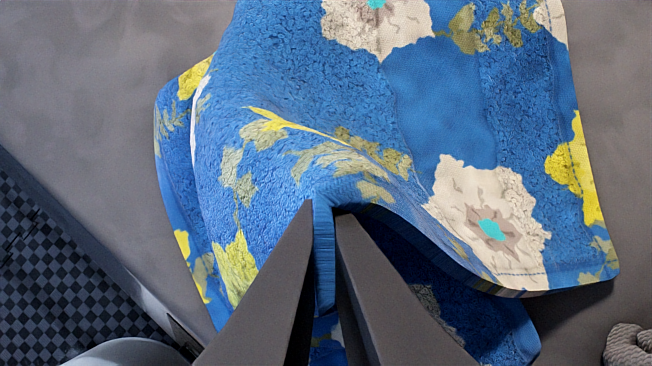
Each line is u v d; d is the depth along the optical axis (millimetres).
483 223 181
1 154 266
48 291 1238
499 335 180
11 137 227
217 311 209
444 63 191
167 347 1183
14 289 1247
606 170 202
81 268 1231
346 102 184
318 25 183
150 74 222
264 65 174
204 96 166
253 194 129
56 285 1236
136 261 219
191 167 203
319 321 192
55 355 1231
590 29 204
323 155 114
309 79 181
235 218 137
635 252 199
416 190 176
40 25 228
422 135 187
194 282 217
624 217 200
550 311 202
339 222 97
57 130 225
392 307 77
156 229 219
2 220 1256
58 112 225
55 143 225
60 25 227
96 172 223
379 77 187
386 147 183
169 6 222
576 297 201
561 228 194
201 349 238
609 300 200
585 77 204
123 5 224
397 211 106
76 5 226
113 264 253
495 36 193
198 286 211
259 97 163
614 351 174
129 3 224
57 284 1236
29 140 226
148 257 219
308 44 182
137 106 222
